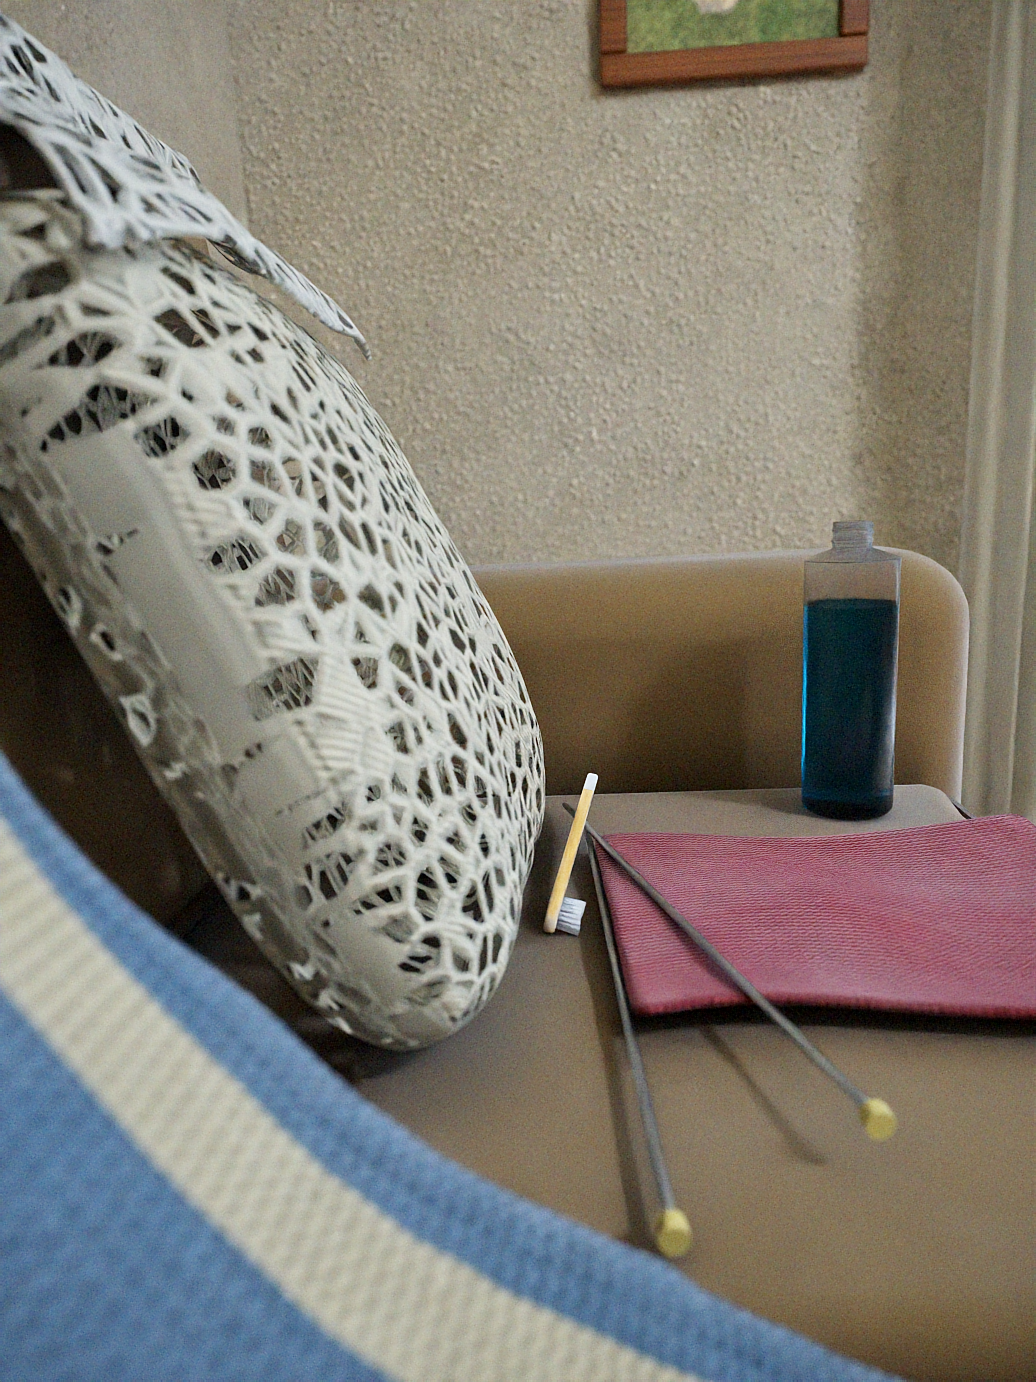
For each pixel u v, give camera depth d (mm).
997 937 439
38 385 289
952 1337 250
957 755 731
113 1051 175
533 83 1503
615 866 532
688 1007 380
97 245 287
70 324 291
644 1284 211
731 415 1591
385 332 1601
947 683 709
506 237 1555
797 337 1557
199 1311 153
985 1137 319
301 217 1571
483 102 1514
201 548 300
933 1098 341
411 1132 338
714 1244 281
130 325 302
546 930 481
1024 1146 314
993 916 458
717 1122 334
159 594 299
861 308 1540
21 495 297
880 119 1479
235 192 1527
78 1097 161
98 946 192
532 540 1660
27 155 457
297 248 1582
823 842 559
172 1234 159
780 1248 278
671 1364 198
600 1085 359
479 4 1484
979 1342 248
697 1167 313
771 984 395
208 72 1430
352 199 1559
